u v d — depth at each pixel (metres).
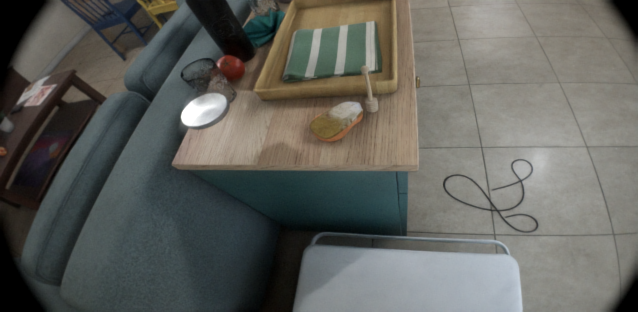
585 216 1.004
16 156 1.437
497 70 1.497
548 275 0.930
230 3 0.900
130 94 0.700
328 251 0.774
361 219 0.834
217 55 0.750
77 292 0.430
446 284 0.666
